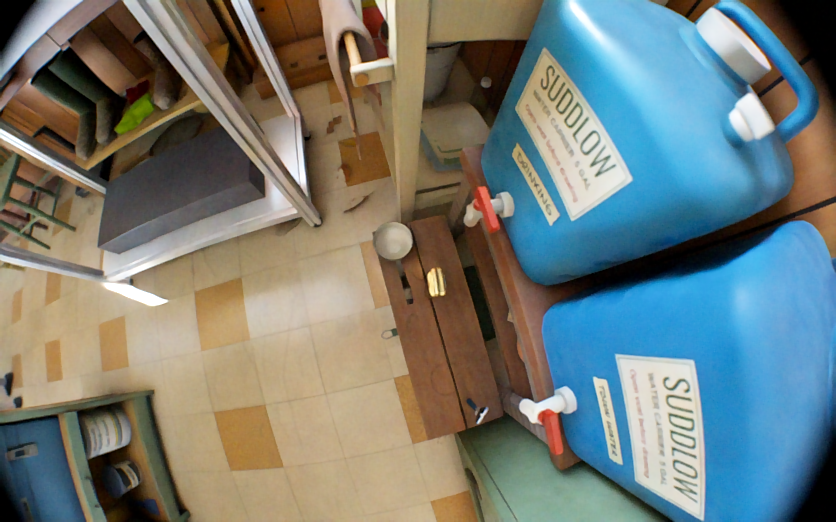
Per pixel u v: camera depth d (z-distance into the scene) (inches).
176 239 28.11
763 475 2.43
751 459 2.80
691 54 4.24
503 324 25.64
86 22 10.90
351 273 33.41
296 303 32.49
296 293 32.77
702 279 5.08
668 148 4.54
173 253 28.22
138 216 24.62
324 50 38.08
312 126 38.54
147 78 30.56
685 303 5.33
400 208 27.46
